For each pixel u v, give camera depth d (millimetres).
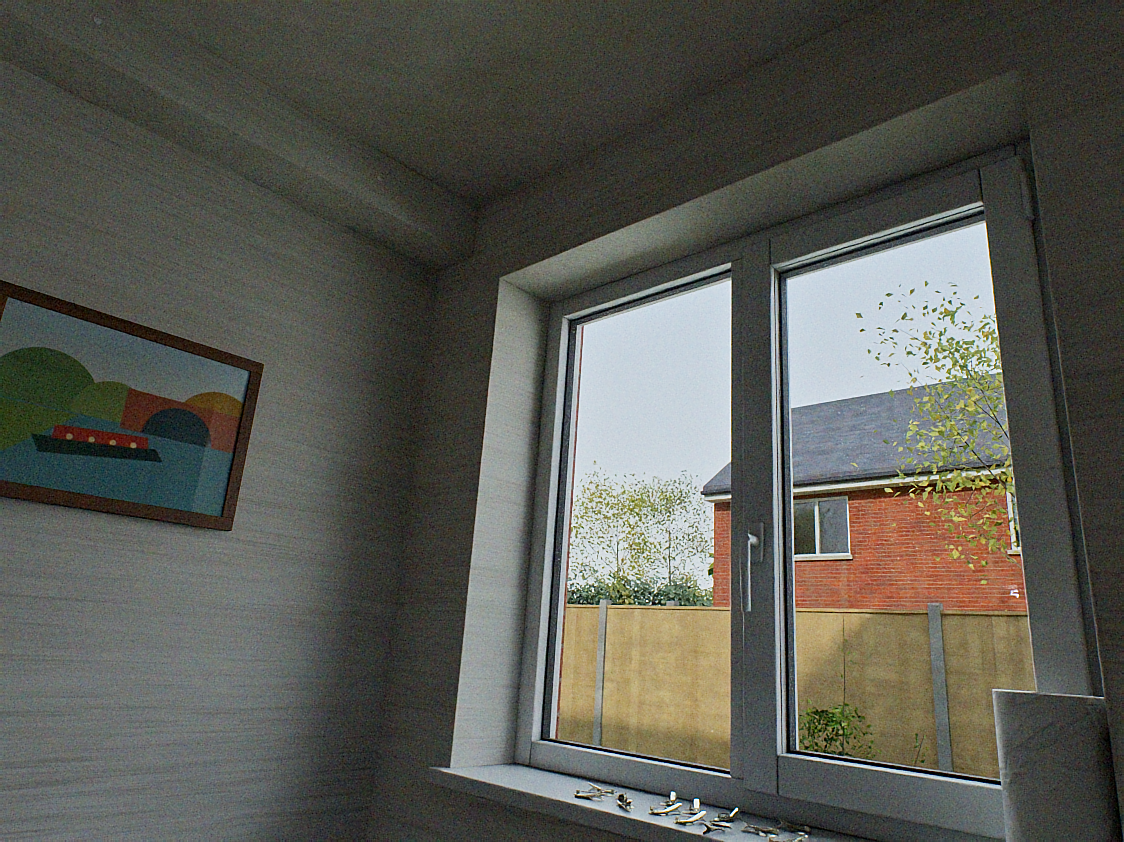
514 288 1842
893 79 1220
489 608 1632
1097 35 1024
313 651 1589
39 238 1334
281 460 1601
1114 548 866
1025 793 850
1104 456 895
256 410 1577
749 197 1430
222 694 1443
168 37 1416
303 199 1703
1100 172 977
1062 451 1074
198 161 1567
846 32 1306
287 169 1596
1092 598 867
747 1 1283
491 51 1429
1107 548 870
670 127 1543
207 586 1453
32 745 1218
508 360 1789
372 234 1831
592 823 1201
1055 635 1006
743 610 1268
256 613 1513
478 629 1602
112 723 1304
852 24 1302
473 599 1604
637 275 1738
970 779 1060
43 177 1353
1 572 1223
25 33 1269
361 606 1687
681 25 1341
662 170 1526
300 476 1627
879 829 1108
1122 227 944
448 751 1512
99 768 1280
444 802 1483
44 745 1229
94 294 1385
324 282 1743
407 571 1756
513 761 1617
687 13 1315
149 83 1377
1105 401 909
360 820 1608
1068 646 993
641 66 1441
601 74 1468
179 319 1490
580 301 1848
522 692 1647
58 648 1263
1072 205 990
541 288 1849
